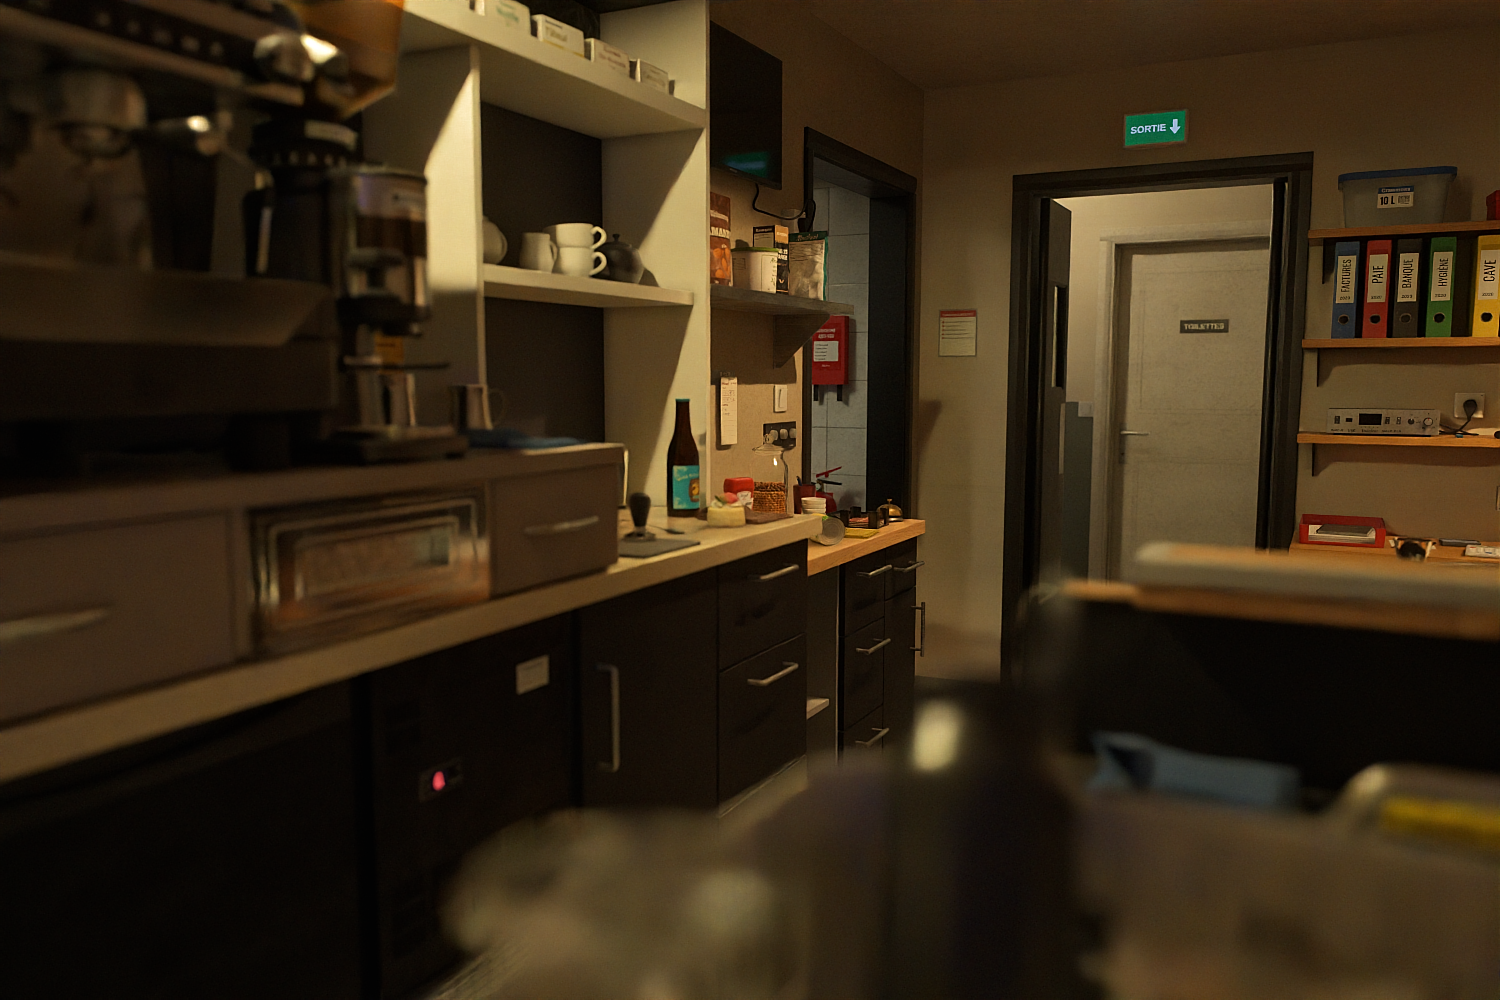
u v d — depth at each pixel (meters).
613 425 2.719
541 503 1.642
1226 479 6.087
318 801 1.312
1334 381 4.074
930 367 4.744
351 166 1.443
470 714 1.557
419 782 1.475
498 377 2.377
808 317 3.477
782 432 3.574
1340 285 3.803
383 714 1.412
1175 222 5.979
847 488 4.964
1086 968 0.747
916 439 4.778
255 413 1.223
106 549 1.062
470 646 1.550
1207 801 0.898
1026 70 4.336
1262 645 0.984
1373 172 3.740
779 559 2.379
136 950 1.117
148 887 1.125
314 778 1.305
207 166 1.351
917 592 4.863
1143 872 0.452
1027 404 4.579
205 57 1.188
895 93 4.358
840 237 4.870
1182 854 0.444
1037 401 4.613
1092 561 6.319
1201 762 0.942
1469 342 3.651
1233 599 0.952
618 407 2.708
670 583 1.989
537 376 2.493
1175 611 1.014
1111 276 6.147
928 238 4.696
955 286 4.664
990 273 4.594
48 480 1.167
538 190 2.464
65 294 1.019
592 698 1.794
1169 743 1.027
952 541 4.771
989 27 3.804
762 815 0.449
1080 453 6.311
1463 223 3.629
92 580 1.051
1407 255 3.708
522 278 2.043
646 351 2.659
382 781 1.416
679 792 2.054
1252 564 0.954
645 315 2.651
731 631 2.203
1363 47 3.938
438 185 1.953
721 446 3.264
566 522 1.698
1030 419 4.637
